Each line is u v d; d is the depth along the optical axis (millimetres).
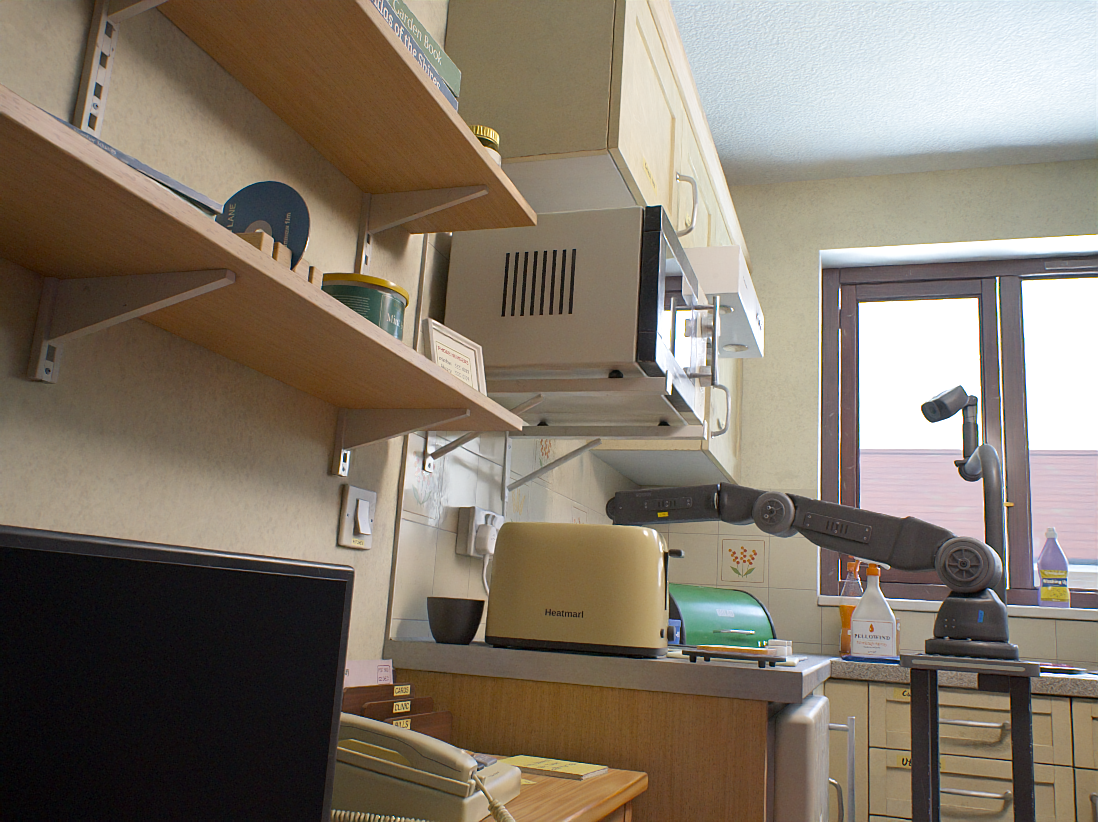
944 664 1434
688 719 1305
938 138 2807
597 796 1065
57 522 877
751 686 1284
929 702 1458
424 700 1333
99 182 654
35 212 714
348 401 1295
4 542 550
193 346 1055
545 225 1567
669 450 2426
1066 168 2877
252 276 823
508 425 1383
